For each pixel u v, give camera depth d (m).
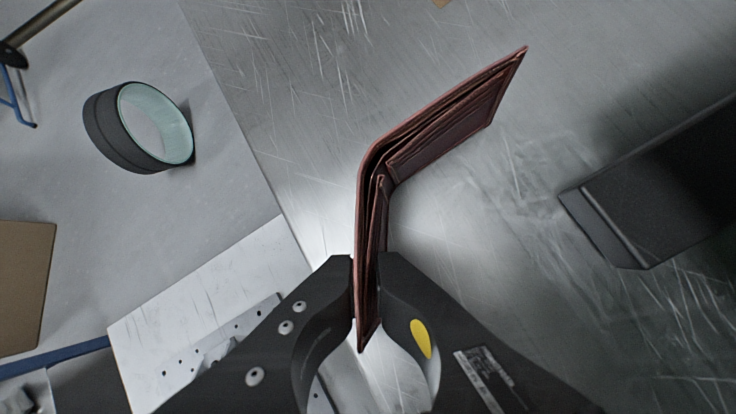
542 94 0.144
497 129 0.145
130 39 1.243
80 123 1.210
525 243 0.133
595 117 0.137
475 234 0.138
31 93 1.302
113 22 1.283
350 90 0.165
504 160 0.142
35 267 1.055
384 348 0.137
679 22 0.138
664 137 0.104
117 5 1.299
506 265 0.133
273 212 0.967
